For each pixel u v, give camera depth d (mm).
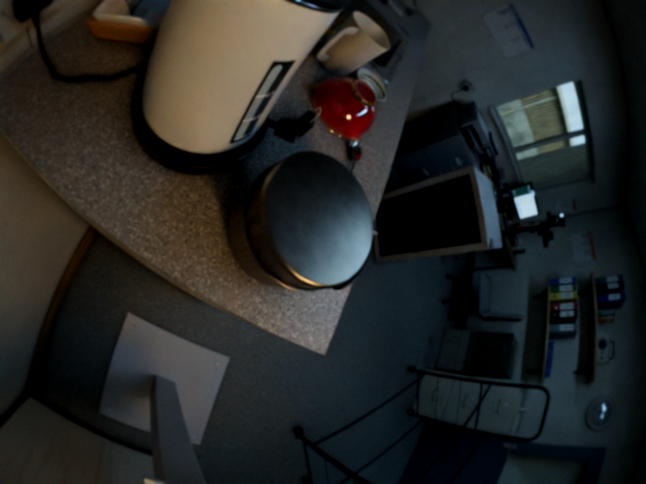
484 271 2820
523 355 1867
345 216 243
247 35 107
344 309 1555
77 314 631
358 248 249
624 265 1251
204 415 899
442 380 1916
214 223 256
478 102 1730
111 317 737
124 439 619
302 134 339
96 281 714
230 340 1076
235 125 198
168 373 845
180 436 470
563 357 1490
